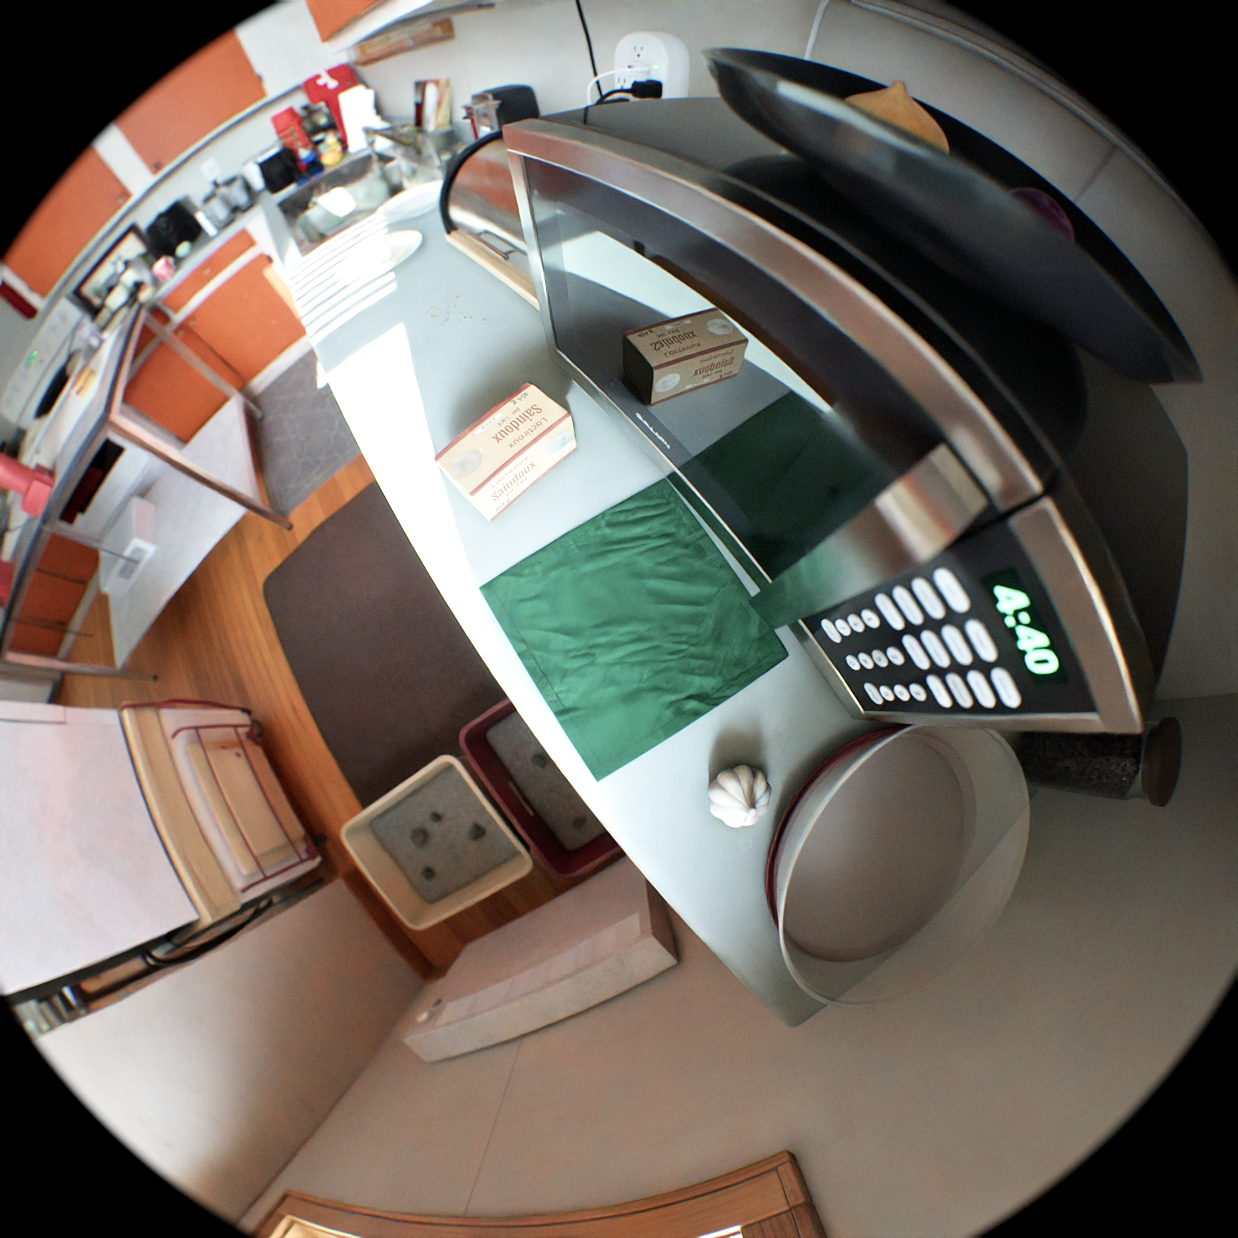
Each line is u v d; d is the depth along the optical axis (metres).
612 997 0.554
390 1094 0.415
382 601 1.249
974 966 0.221
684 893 0.340
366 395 0.433
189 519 1.100
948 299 0.107
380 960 0.902
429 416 0.423
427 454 0.414
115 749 0.524
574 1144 0.244
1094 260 0.083
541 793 1.102
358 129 0.573
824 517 0.227
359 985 0.760
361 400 0.432
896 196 0.073
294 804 1.153
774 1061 0.273
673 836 0.350
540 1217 0.121
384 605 1.247
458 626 1.231
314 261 0.512
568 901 0.901
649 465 0.405
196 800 0.704
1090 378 0.104
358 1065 0.529
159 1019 0.220
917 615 0.197
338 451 1.354
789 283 0.129
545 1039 0.502
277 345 1.324
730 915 0.336
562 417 0.347
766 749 0.361
